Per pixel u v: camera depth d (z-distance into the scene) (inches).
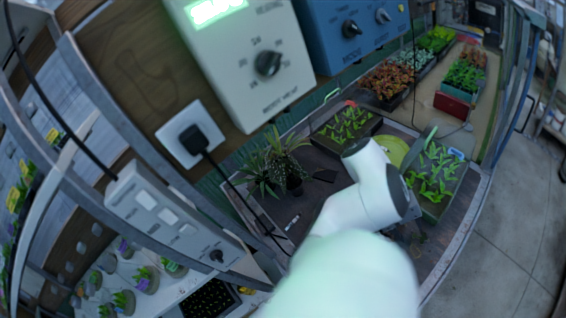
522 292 19.83
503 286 25.40
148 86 8.64
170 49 8.42
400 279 3.87
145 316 14.92
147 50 7.66
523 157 42.09
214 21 7.65
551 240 20.40
